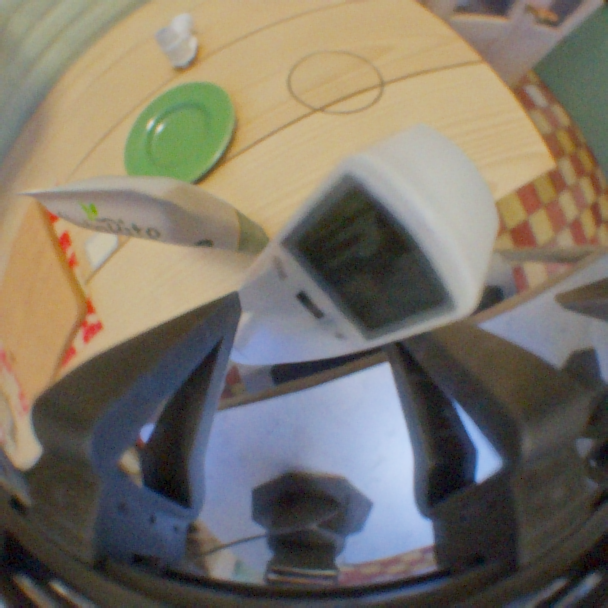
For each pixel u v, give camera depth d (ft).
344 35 0.632
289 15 0.629
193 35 0.672
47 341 0.845
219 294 0.807
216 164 0.753
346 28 0.624
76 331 0.867
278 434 1.208
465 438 0.196
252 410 1.202
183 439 0.211
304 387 1.189
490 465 1.131
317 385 1.160
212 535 4.034
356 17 0.606
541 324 1.003
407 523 1.235
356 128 0.696
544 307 0.990
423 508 0.181
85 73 0.727
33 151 0.819
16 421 1.158
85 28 0.508
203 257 0.796
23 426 1.140
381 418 1.147
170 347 0.182
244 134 0.731
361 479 1.206
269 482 1.246
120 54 0.701
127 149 0.707
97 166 0.791
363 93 0.673
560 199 2.823
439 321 0.169
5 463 1.285
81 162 0.802
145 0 0.591
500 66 1.231
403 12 0.571
